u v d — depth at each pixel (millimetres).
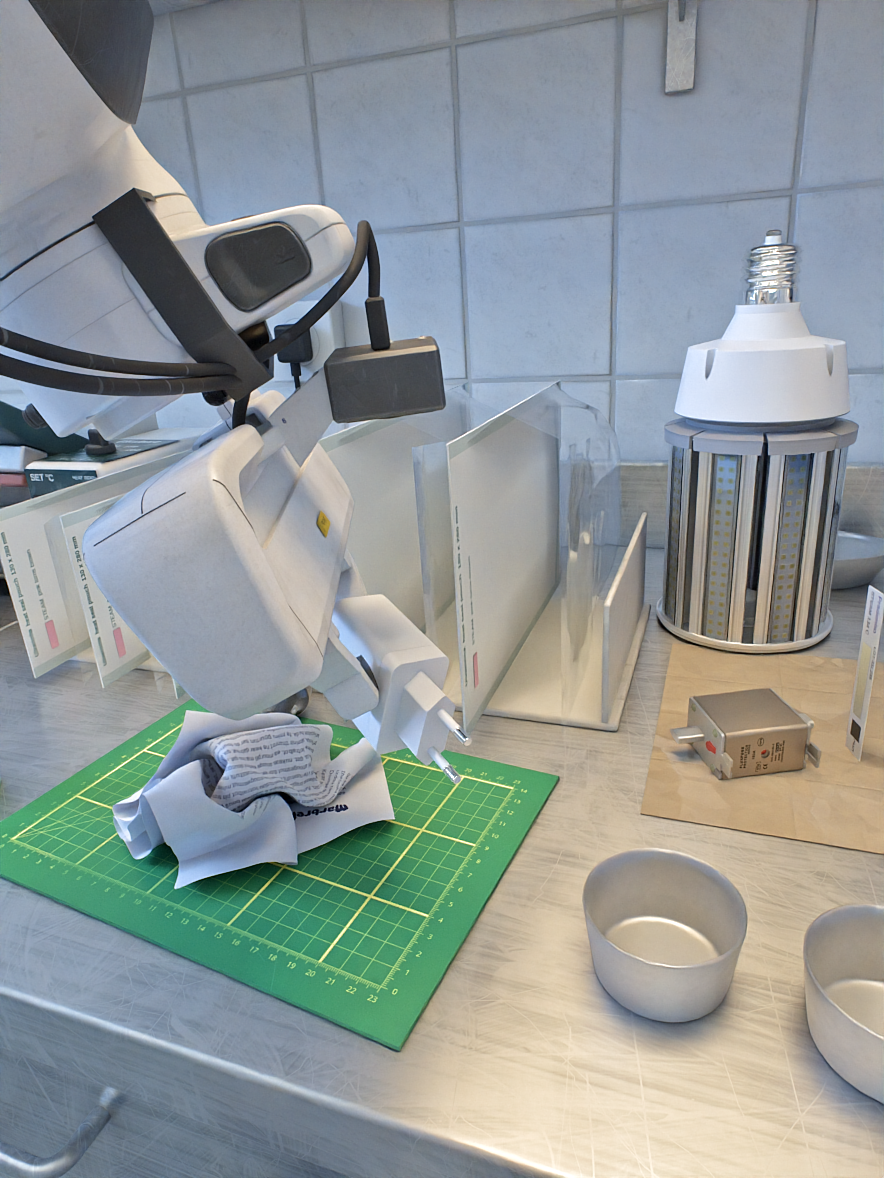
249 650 224
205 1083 286
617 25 658
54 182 222
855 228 651
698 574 557
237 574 217
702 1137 245
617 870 322
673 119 667
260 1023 294
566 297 750
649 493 769
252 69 774
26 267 231
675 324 725
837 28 608
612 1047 276
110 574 219
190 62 793
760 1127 247
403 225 779
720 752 411
